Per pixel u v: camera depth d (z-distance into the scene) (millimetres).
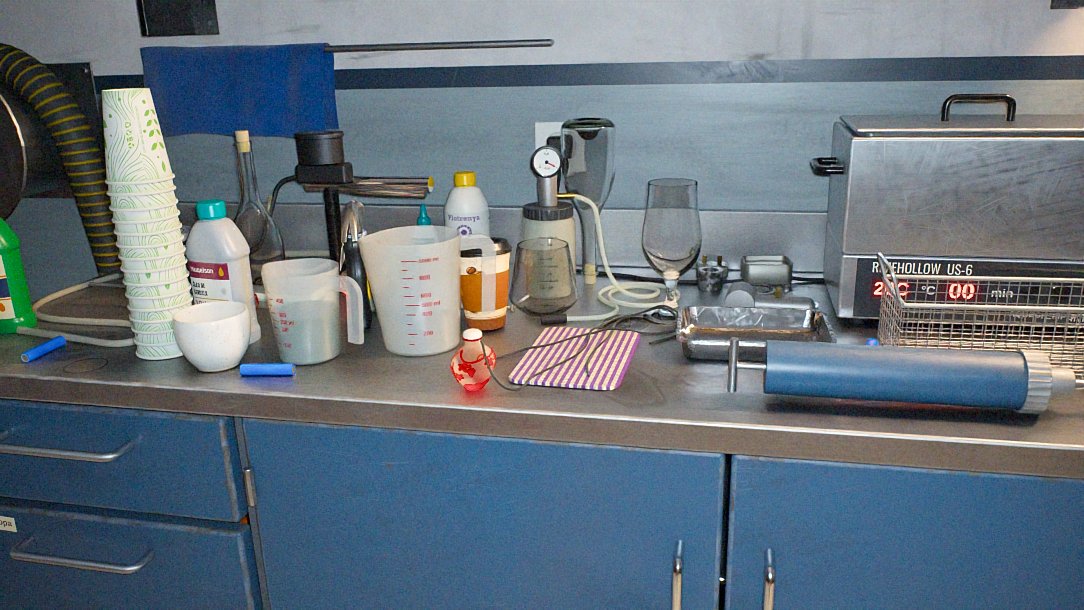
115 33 1553
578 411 899
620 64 1377
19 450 1052
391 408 941
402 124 1487
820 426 849
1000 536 855
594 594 981
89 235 1556
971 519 856
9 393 1056
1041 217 1033
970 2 1242
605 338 1088
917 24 1266
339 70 1482
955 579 879
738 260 1402
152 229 1036
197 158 1594
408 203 1529
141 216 1027
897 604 902
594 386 950
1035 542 849
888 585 898
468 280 1120
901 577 892
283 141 1545
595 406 910
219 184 1600
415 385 979
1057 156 1009
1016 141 1014
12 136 1424
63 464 1098
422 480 984
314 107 1443
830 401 905
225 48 1453
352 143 1518
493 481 964
